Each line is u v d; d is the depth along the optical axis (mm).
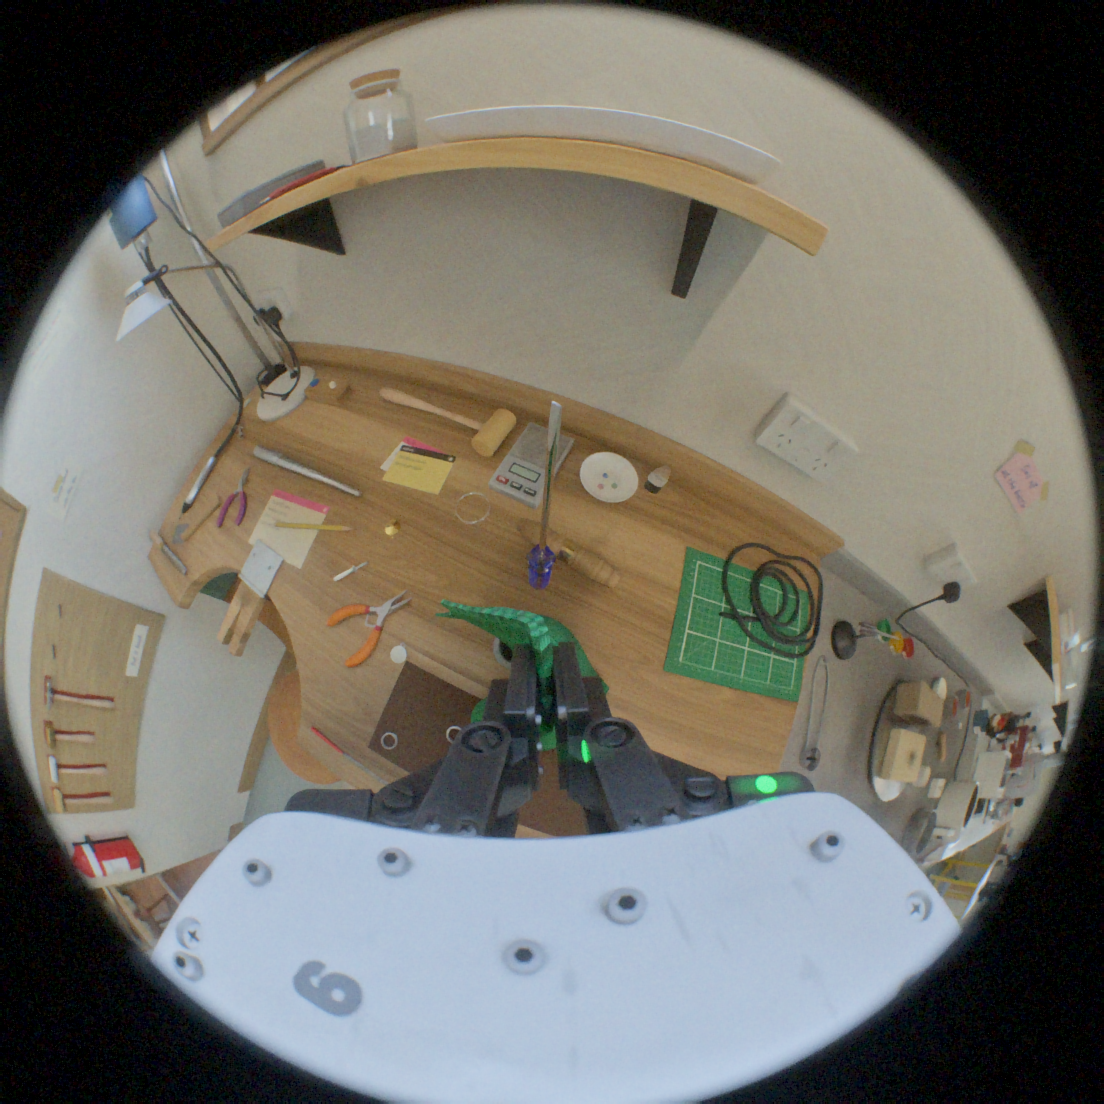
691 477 456
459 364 461
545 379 429
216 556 401
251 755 946
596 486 457
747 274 187
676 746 349
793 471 357
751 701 367
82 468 177
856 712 372
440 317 380
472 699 358
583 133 67
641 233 197
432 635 385
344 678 359
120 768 260
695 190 75
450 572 412
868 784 321
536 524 409
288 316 416
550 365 402
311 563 407
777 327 216
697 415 370
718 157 56
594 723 66
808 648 387
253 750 959
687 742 350
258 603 384
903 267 77
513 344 390
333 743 327
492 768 53
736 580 419
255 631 912
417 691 358
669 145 61
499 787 50
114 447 254
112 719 280
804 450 297
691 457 421
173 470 448
